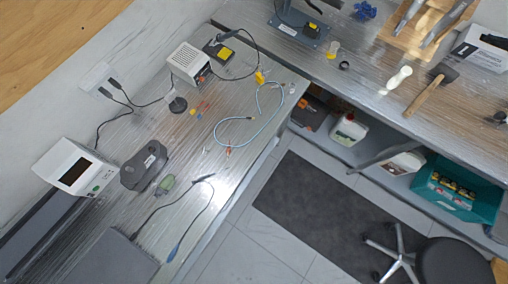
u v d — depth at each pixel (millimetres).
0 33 528
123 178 769
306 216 1685
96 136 916
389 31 1070
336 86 996
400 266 1477
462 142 922
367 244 1630
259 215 1690
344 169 1800
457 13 880
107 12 692
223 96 976
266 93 982
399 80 926
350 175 1786
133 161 787
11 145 696
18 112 661
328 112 1621
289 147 1852
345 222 1674
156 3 835
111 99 904
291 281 1560
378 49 1058
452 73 964
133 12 780
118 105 952
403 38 1058
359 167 1547
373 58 1043
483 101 979
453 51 1041
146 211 830
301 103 1637
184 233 800
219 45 1038
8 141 683
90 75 770
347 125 1419
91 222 817
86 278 740
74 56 700
